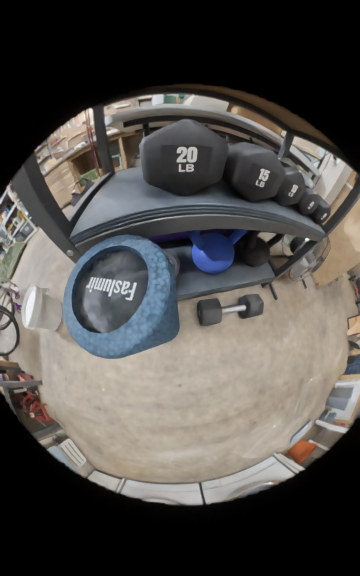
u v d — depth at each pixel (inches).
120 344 3.41
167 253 17.85
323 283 23.16
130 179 6.68
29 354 12.11
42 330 16.67
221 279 18.72
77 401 12.36
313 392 14.20
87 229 4.31
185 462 8.56
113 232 5.17
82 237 4.56
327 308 24.09
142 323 3.71
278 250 29.66
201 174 3.95
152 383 17.01
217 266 15.24
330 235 15.74
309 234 7.61
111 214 4.57
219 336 20.60
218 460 8.63
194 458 9.40
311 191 4.04
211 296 23.13
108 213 4.62
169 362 18.62
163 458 8.97
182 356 19.12
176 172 3.69
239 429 13.16
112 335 3.48
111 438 9.83
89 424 10.21
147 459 8.12
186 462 8.56
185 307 22.12
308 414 10.88
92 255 4.56
